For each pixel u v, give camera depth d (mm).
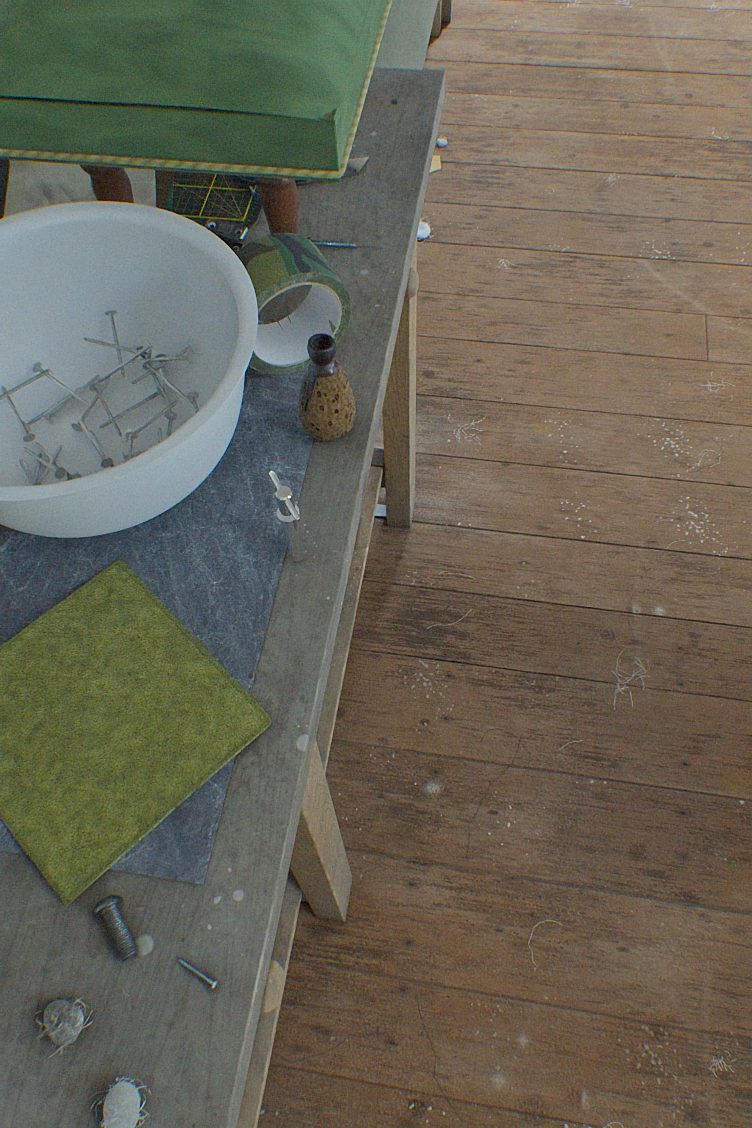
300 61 692
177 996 571
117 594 723
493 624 1679
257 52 687
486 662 1639
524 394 1971
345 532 751
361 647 1667
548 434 1910
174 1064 551
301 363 841
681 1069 1290
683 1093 1274
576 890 1424
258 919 593
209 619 712
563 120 2486
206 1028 561
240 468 790
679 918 1396
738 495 1806
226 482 782
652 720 1567
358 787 1528
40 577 739
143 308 844
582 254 2198
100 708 671
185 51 690
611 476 1845
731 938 1377
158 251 793
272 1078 1307
